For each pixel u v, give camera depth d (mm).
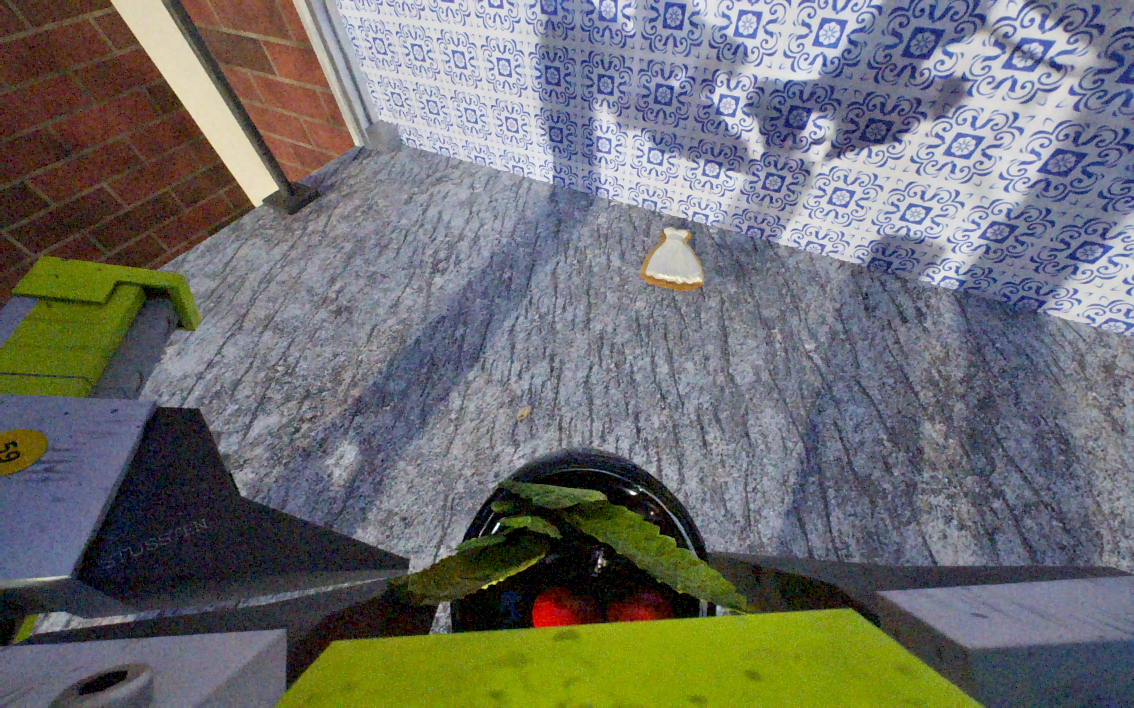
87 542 82
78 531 82
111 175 1118
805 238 536
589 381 438
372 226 616
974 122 385
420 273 550
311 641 52
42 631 321
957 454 376
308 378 455
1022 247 435
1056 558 323
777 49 415
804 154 469
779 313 484
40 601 86
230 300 533
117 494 89
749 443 390
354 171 712
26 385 102
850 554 331
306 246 594
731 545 338
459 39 566
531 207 629
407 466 390
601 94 528
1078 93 344
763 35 413
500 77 577
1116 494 350
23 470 84
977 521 342
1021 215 417
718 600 76
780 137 468
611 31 473
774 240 557
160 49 1051
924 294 492
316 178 703
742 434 396
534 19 503
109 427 93
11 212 996
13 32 909
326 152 1010
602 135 567
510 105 601
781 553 333
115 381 113
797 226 530
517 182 671
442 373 452
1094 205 387
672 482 371
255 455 403
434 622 314
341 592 75
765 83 439
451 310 507
